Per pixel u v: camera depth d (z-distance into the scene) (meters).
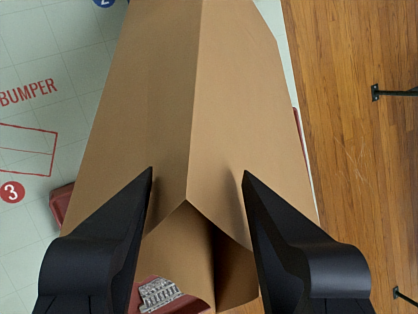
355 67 1.633
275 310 0.139
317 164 1.669
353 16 1.568
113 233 0.122
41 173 0.417
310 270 0.107
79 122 0.421
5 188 0.406
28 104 0.396
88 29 0.403
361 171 1.788
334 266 0.109
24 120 0.398
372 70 1.675
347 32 1.574
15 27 0.376
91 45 0.408
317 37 1.520
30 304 0.445
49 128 0.410
